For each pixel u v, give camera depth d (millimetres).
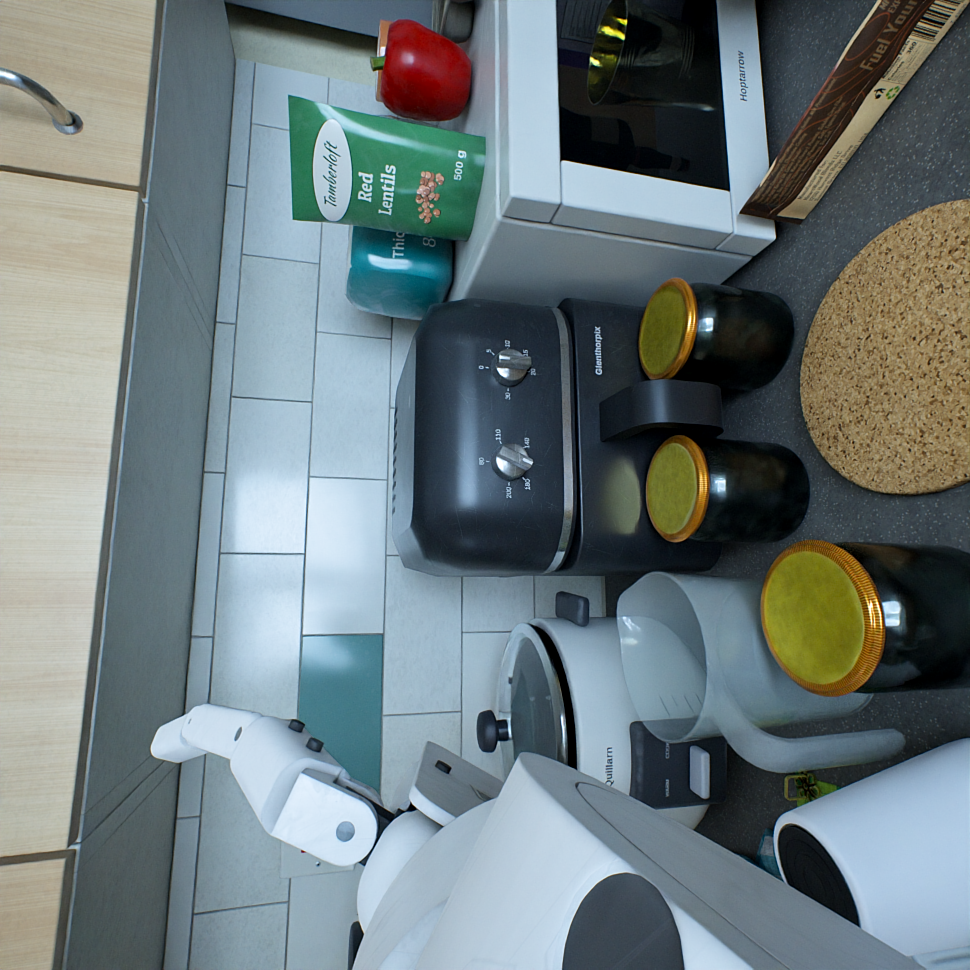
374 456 807
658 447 553
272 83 859
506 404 523
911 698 398
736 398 586
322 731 735
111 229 478
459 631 796
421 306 693
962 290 366
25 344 449
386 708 758
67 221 470
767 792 524
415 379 547
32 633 420
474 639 799
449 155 531
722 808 582
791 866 304
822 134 437
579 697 530
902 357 403
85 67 494
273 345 797
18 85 442
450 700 779
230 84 828
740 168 521
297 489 775
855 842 274
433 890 77
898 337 406
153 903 613
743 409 575
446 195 552
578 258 547
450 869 81
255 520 756
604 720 525
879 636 305
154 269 529
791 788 497
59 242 466
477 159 537
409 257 631
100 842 459
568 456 528
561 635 583
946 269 376
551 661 556
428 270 638
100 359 460
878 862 268
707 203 505
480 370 522
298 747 140
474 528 506
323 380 806
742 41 546
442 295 675
